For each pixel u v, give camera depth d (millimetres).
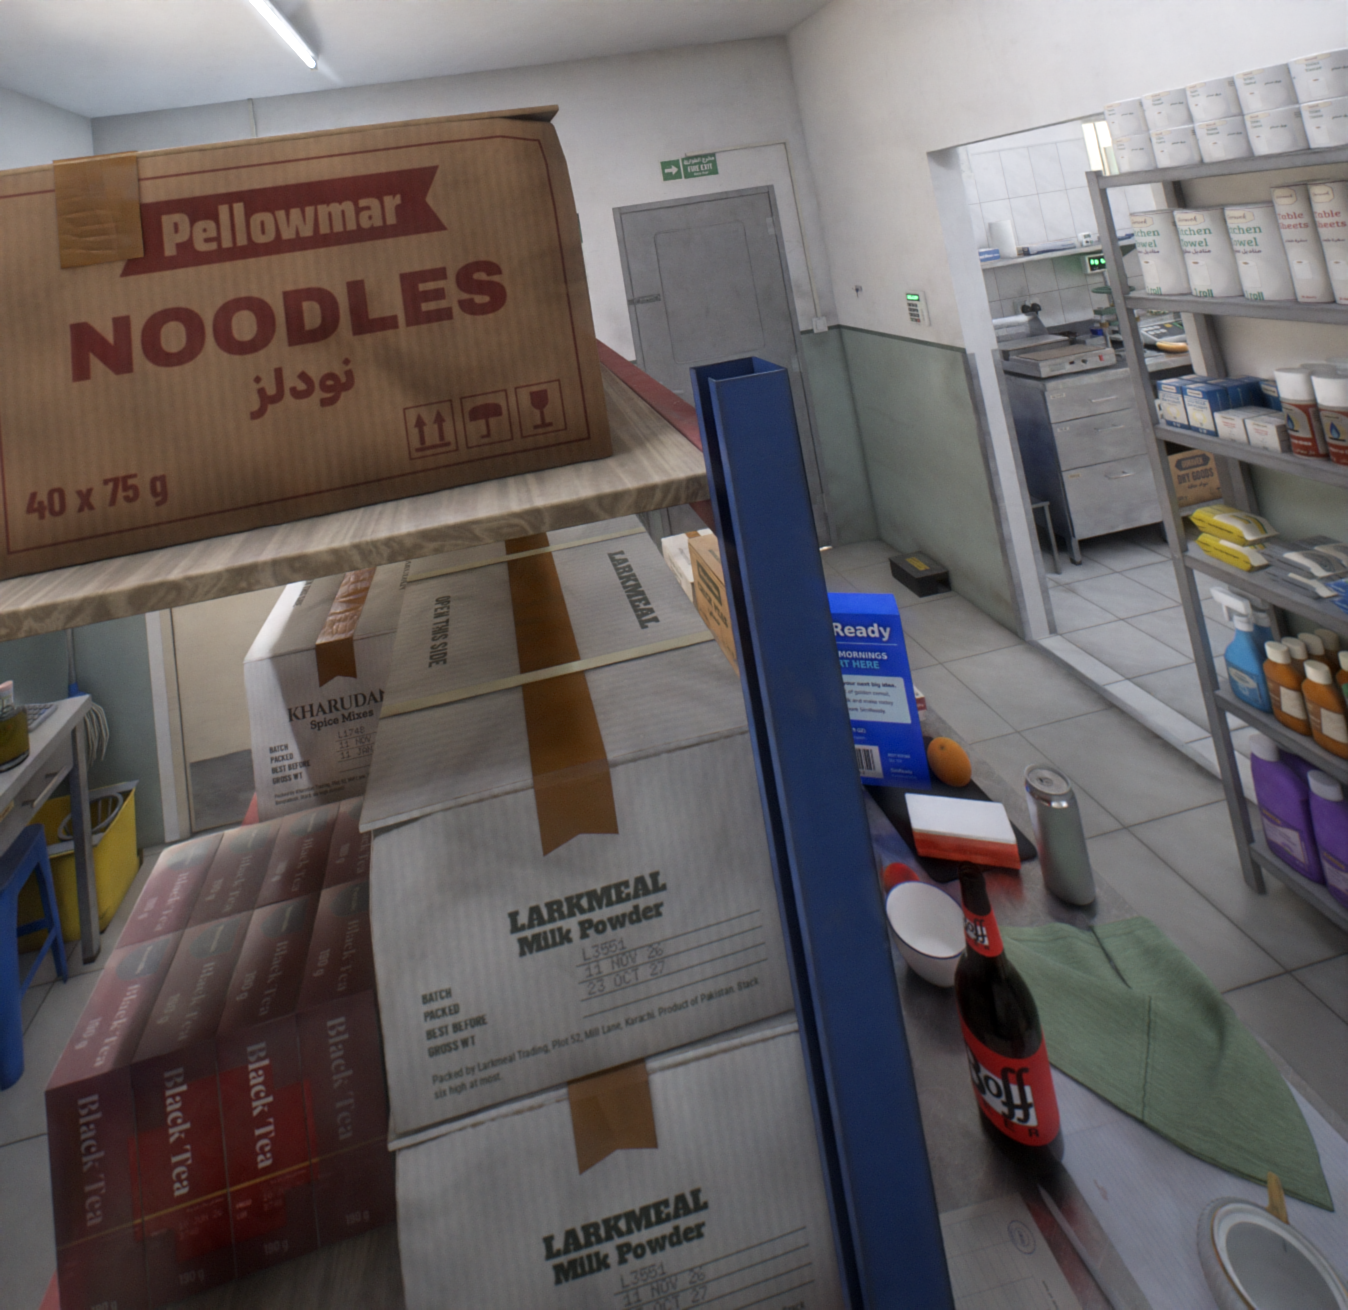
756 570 339
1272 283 1555
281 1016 475
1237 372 1866
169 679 2497
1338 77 1393
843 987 322
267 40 2902
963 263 2967
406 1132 388
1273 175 1719
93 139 3639
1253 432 1629
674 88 4007
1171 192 1946
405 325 426
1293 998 1521
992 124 2606
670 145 3966
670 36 3775
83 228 406
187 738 2485
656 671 497
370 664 865
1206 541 1776
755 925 418
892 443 3581
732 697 459
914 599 3215
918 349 3252
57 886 2115
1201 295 1705
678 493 383
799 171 4031
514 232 442
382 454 415
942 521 3252
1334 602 1513
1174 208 1837
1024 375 3490
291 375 412
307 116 3769
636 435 475
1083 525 3269
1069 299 4119
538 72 3932
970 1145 769
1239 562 1701
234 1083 467
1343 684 1536
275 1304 442
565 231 448
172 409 401
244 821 848
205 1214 456
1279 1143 730
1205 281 1693
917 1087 825
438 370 425
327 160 431
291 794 841
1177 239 1783
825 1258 399
